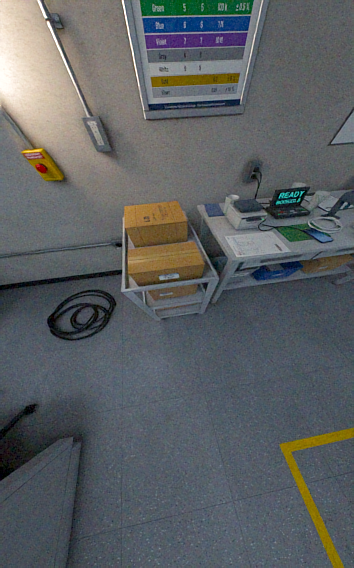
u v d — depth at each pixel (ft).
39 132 2.063
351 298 4.886
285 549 2.289
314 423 3.124
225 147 2.557
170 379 3.675
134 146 2.358
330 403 3.310
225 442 2.996
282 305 4.808
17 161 2.306
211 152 2.593
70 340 4.227
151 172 2.735
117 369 3.842
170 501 2.587
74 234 3.753
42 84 1.722
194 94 1.955
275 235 2.560
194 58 1.710
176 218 2.351
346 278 4.836
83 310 4.917
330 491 2.600
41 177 2.544
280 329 4.340
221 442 2.998
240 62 1.783
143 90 1.853
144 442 3.031
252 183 3.236
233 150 2.616
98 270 5.392
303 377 3.617
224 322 4.520
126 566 2.245
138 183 2.875
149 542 2.359
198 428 3.131
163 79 1.809
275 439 3.000
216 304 4.903
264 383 3.568
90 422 3.240
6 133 2.024
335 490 2.605
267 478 2.707
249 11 1.512
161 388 3.570
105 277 5.765
